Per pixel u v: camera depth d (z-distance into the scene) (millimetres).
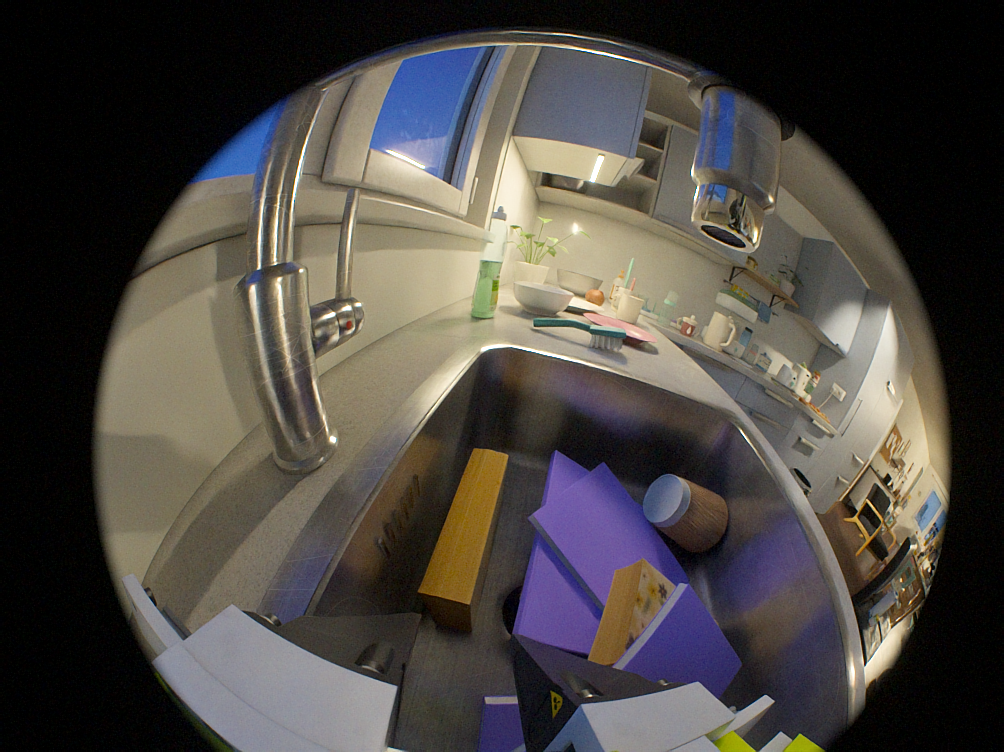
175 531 66
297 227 114
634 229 1173
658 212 860
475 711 180
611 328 434
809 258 756
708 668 144
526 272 821
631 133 323
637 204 1050
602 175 573
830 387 1118
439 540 215
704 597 305
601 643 186
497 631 255
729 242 62
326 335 127
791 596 165
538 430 434
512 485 426
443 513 320
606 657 167
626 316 803
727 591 272
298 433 126
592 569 247
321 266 168
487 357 350
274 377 99
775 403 1106
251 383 96
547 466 467
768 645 162
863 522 1358
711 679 142
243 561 84
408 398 218
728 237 56
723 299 1050
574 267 1408
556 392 390
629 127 308
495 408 415
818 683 67
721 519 315
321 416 141
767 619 184
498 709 113
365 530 136
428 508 255
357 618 65
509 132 366
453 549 209
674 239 1108
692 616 150
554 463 329
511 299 695
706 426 381
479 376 354
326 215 121
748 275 1122
